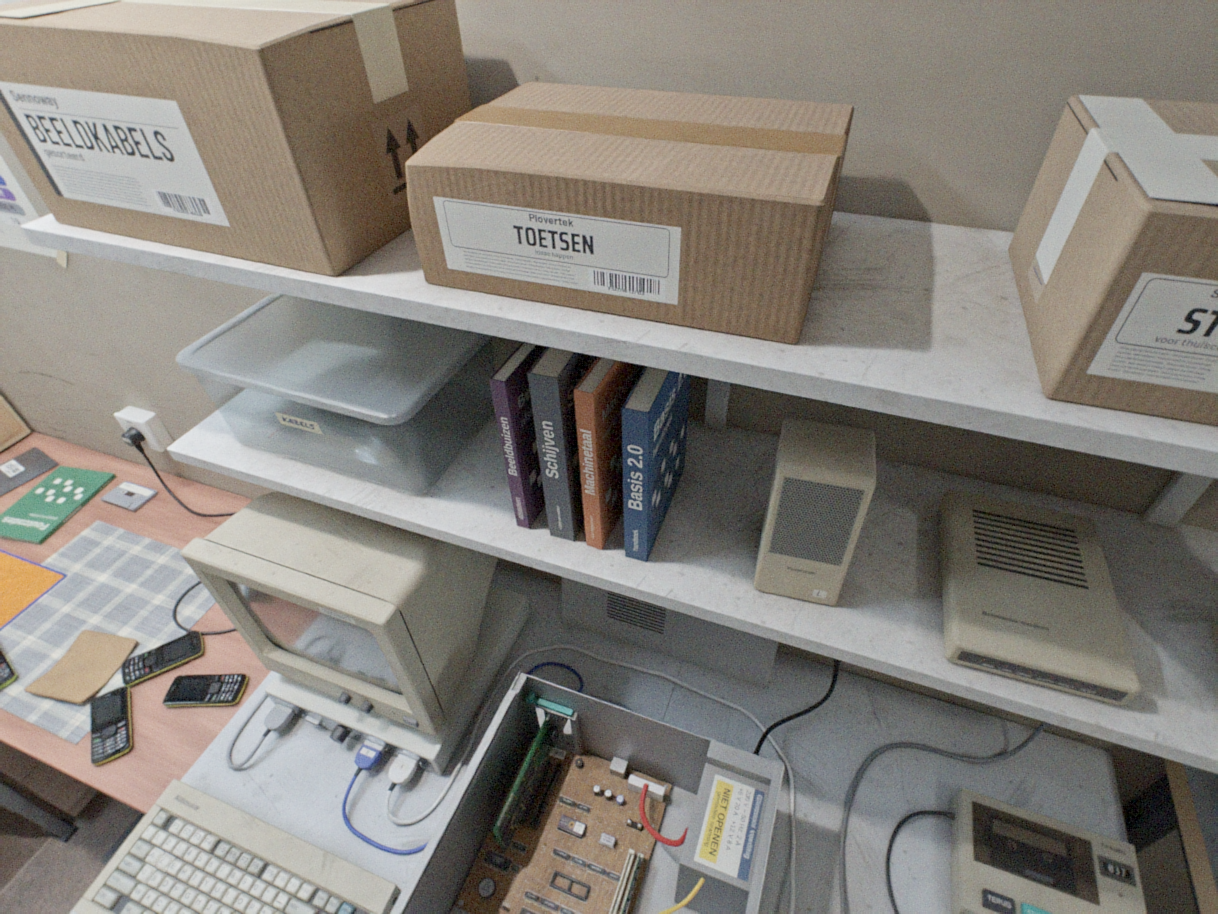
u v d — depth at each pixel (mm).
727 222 408
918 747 984
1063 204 434
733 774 804
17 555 1345
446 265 505
